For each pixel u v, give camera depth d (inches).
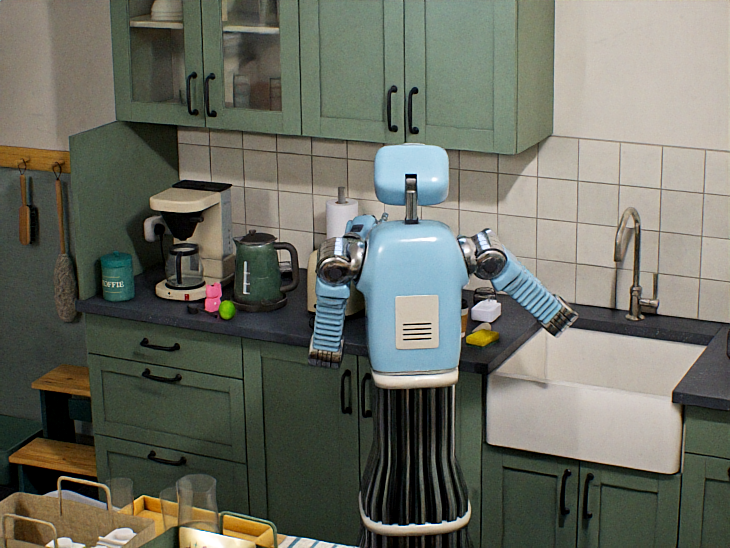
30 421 235.39
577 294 191.05
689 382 165.06
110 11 194.65
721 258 181.65
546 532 176.13
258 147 205.73
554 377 189.08
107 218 198.18
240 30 188.59
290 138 203.23
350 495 186.35
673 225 183.23
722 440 163.31
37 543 122.11
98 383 199.20
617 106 182.76
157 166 207.45
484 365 171.91
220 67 189.66
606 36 181.07
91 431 232.38
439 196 151.98
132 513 137.36
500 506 177.53
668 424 164.68
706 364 170.24
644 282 186.73
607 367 185.61
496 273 154.22
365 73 181.52
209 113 190.48
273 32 186.65
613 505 171.44
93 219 195.39
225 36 203.33
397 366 152.73
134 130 201.49
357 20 180.15
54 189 223.29
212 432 193.46
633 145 182.82
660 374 182.80
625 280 187.76
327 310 156.20
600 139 184.61
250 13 199.88
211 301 190.04
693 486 166.19
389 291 150.58
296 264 190.49
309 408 186.00
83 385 216.74
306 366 184.58
